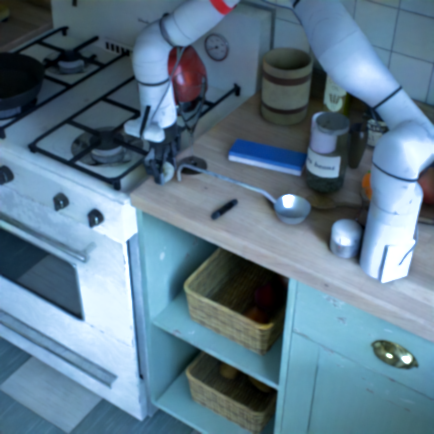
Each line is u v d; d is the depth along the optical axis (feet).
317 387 5.685
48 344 7.387
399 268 4.831
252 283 6.840
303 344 5.455
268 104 6.229
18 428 7.433
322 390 5.670
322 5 4.376
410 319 4.632
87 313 6.719
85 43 7.367
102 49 7.519
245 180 5.695
